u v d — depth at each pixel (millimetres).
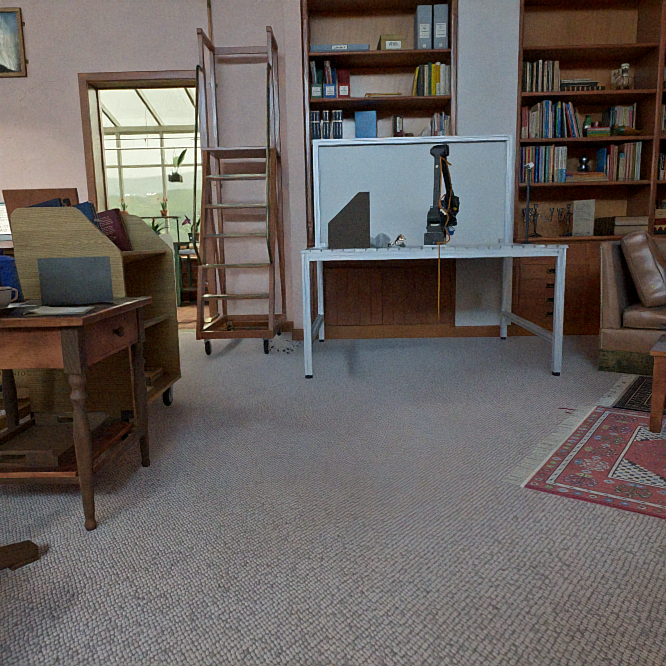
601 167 4548
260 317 4909
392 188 4384
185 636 1173
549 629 1171
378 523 1623
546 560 1420
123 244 2713
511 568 1389
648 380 3117
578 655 1097
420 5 4396
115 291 2174
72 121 4854
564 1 4572
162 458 2149
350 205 3379
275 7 4689
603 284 3304
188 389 3156
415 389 3055
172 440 2343
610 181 4486
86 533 1601
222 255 4822
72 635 1183
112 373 2225
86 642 1162
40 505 1780
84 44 4757
